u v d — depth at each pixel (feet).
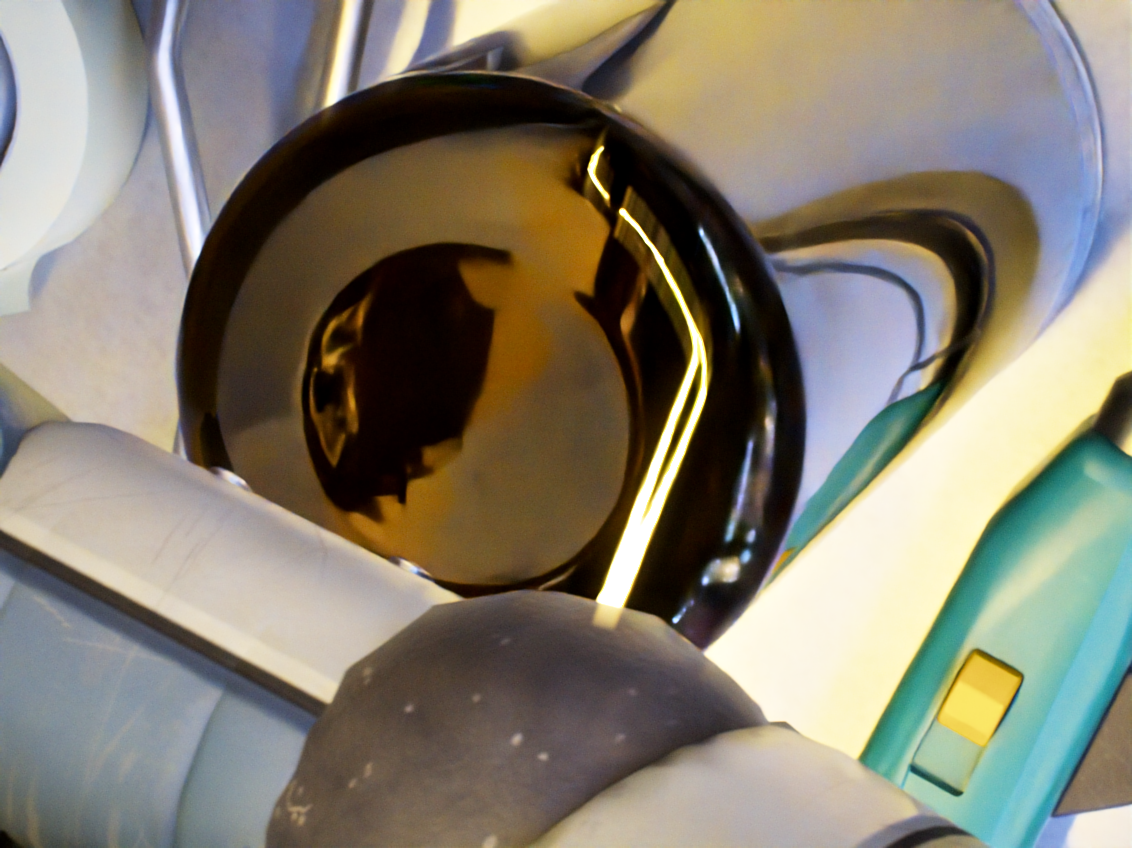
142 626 0.436
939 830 0.396
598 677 0.410
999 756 1.379
